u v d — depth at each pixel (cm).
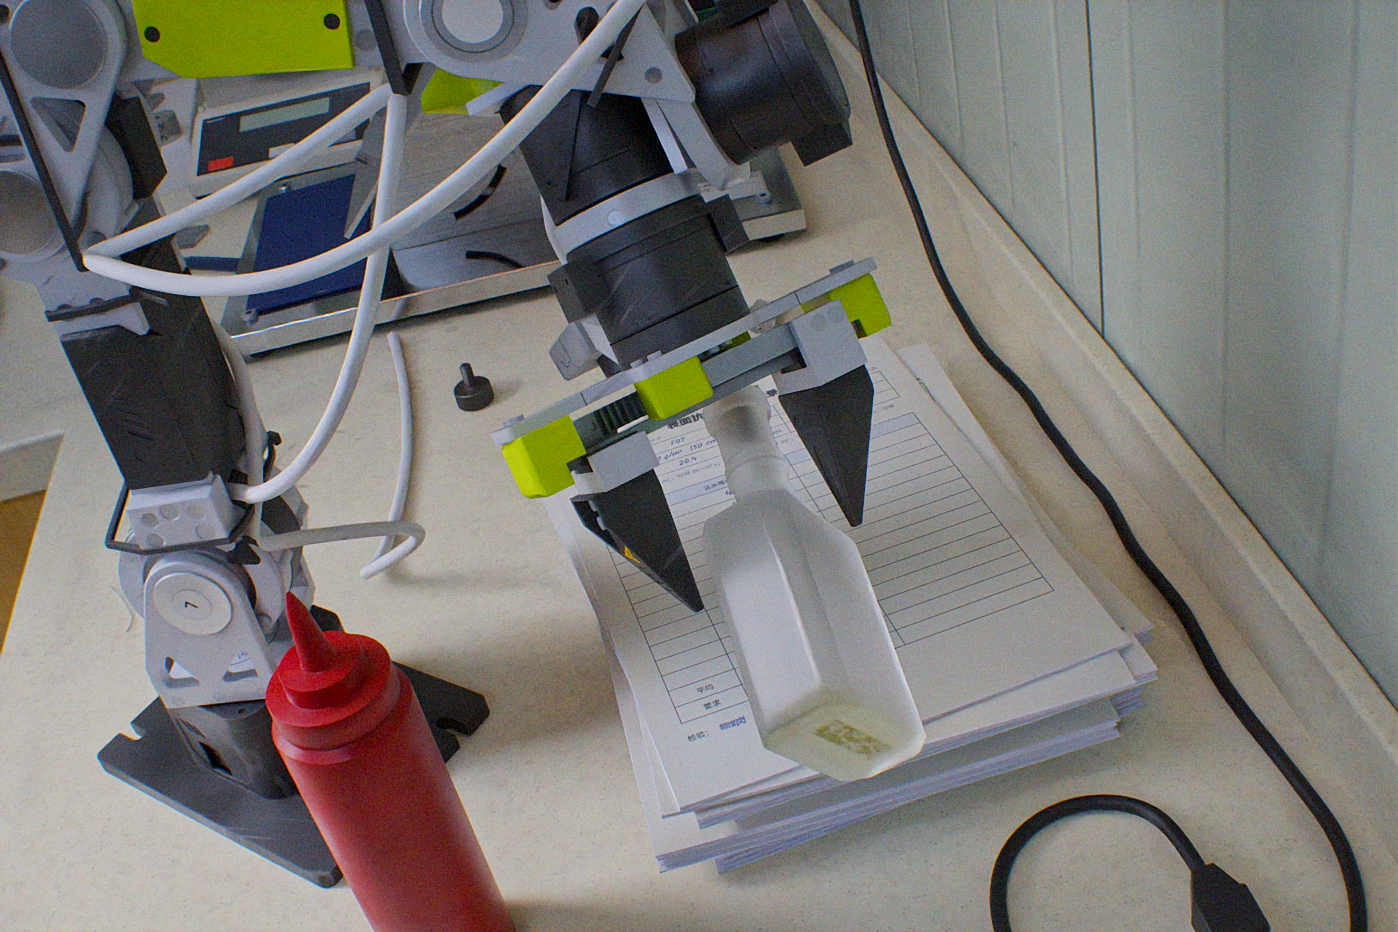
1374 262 51.7
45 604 90.0
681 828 63.5
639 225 54.0
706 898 63.4
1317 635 61.9
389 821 54.5
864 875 62.8
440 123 108.2
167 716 77.9
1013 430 86.0
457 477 92.7
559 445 53.2
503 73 50.5
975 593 68.7
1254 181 59.6
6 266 56.6
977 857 62.4
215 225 132.7
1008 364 91.5
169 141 139.9
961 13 93.5
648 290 54.4
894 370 84.7
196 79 155.3
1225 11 58.0
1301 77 53.3
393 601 83.9
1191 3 60.7
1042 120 84.0
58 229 54.3
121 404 59.9
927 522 73.4
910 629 67.6
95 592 90.0
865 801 63.5
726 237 56.7
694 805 61.9
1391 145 48.4
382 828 54.5
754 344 56.7
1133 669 63.8
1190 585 73.0
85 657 84.9
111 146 54.7
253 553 64.8
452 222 112.8
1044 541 70.7
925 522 73.5
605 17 47.5
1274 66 55.1
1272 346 62.1
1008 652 65.2
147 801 74.2
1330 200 53.7
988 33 89.3
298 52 50.8
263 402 104.9
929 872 62.2
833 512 75.5
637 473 54.6
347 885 67.5
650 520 55.9
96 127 51.9
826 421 58.4
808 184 116.3
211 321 65.3
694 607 57.6
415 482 93.1
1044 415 85.4
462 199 111.8
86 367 58.9
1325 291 56.0
